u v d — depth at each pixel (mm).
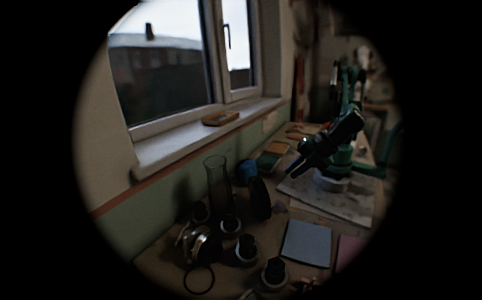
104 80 257
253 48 1052
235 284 289
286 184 574
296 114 1452
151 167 347
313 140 317
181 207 482
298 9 1315
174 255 357
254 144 885
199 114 715
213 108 791
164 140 486
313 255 321
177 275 308
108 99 271
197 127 592
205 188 572
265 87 1220
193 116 686
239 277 303
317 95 2555
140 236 365
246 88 1020
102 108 264
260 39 1091
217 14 666
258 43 1042
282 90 1173
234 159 719
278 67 1102
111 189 297
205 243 311
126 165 322
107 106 272
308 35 1831
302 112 1602
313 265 303
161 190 410
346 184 481
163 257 350
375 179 529
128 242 336
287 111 1386
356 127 257
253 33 1008
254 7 929
